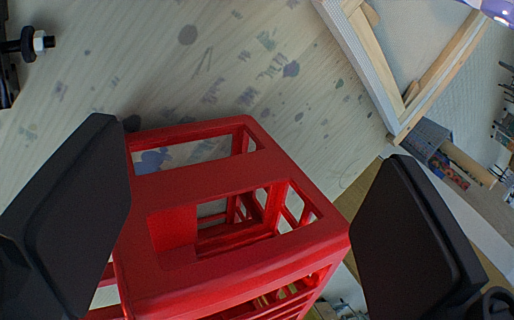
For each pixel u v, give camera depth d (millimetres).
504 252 896
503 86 2485
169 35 230
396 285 50
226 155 335
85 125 57
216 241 264
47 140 234
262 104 313
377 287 57
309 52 298
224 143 323
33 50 173
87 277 51
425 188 52
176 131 263
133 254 153
